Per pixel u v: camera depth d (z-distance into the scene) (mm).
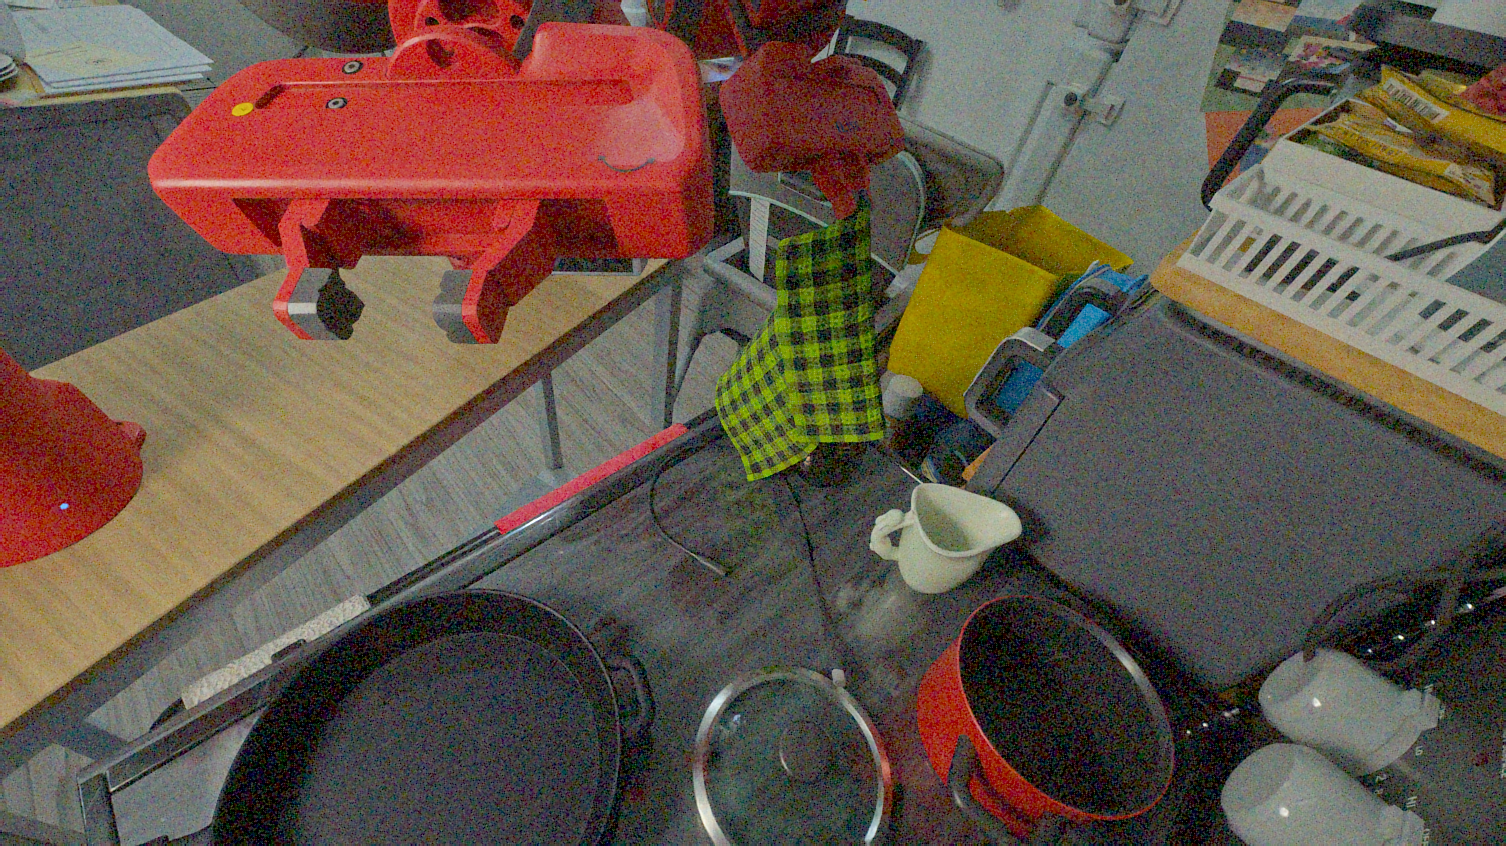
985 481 613
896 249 985
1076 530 557
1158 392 454
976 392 670
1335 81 631
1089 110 1112
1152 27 1005
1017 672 543
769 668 511
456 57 214
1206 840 452
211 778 419
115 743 851
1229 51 948
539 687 483
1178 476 469
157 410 604
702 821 429
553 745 455
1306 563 429
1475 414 330
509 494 1709
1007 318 988
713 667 517
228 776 380
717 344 2312
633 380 2110
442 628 496
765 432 631
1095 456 513
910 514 537
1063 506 557
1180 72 1003
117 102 1143
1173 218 1095
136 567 490
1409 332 359
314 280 184
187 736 432
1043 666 532
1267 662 480
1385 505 382
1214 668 514
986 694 525
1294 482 413
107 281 1298
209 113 212
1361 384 359
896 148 515
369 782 424
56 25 1311
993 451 594
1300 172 425
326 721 447
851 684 522
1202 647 514
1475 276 332
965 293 1012
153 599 474
